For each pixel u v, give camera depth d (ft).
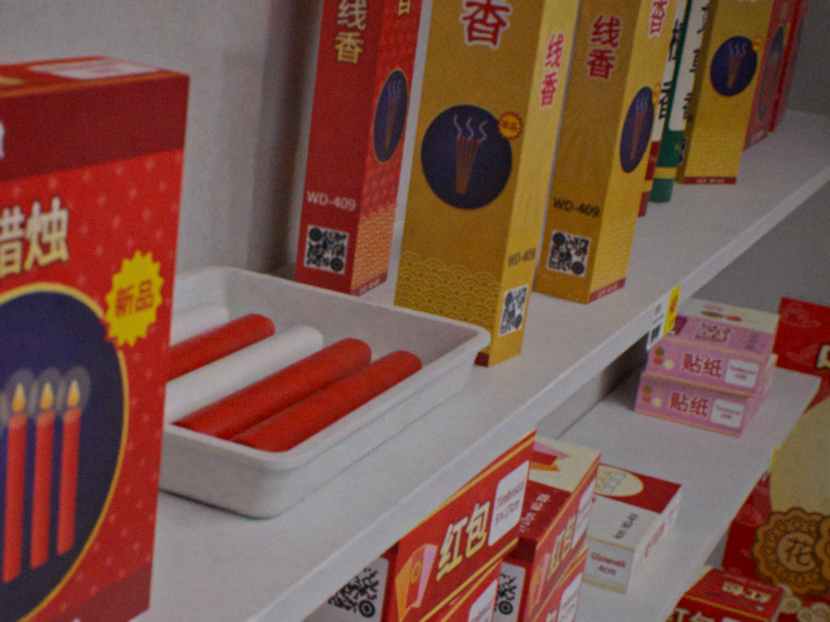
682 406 5.524
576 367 2.558
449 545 2.742
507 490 2.956
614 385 5.893
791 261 6.307
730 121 4.224
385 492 1.953
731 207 4.001
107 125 1.301
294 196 2.953
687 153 4.203
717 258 3.474
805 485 6.524
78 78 1.295
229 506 1.831
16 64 1.333
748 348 5.383
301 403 2.008
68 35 2.167
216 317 2.392
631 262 3.295
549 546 3.303
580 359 2.587
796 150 5.052
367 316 2.424
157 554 1.716
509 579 3.200
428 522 2.613
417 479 2.006
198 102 2.537
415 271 2.520
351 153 2.676
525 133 2.345
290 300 2.480
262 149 2.784
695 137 4.190
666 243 3.509
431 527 2.633
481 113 2.379
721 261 3.529
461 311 2.485
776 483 6.580
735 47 4.136
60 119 1.244
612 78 2.784
